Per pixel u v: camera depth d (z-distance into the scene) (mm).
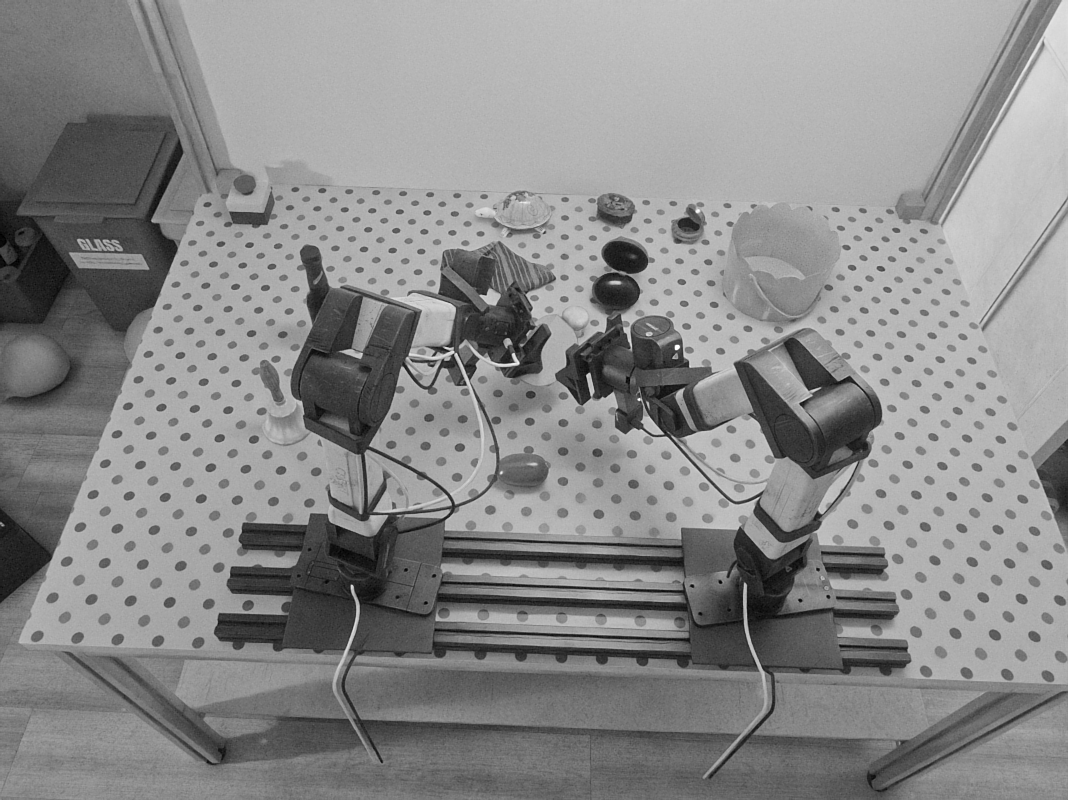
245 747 1752
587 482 1265
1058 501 2146
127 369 2345
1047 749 1780
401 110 1515
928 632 1134
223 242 1561
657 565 1183
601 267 1540
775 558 989
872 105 1474
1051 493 2082
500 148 1576
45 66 2192
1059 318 1804
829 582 1125
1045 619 1148
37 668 1842
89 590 1147
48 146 2404
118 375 2331
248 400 1344
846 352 1429
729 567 1122
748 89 1456
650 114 1504
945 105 1469
